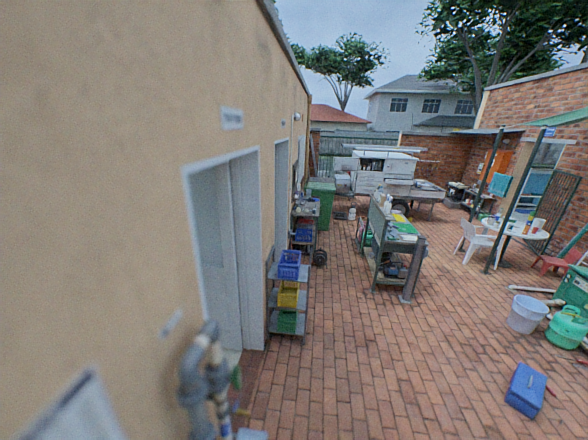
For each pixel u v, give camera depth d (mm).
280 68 2234
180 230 795
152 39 605
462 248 4832
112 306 546
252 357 2397
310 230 4285
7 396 365
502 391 2174
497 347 2621
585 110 4252
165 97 671
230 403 1996
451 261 4328
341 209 6856
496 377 2297
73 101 427
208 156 951
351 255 4396
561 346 2615
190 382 716
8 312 358
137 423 659
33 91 368
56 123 403
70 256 443
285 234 3672
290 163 3432
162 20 635
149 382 697
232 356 2399
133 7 540
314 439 1787
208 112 924
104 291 522
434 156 7626
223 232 1932
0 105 332
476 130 6668
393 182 5581
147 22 584
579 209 4221
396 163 5562
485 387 2203
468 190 7011
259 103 1621
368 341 2631
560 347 2637
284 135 2757
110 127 505
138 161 590
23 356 382
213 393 954
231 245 1965
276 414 1933
